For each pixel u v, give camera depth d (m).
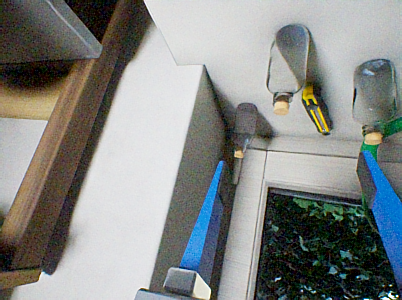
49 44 0.322
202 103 0.358
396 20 0.217
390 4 0.205
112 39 0.364
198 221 0.148
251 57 0.302
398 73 0.275
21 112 0.383
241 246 0.441
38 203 0.280
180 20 0.270
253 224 0.448
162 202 0.287
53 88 0.377
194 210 0.384
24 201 0.283
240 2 0.233
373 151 0.303
